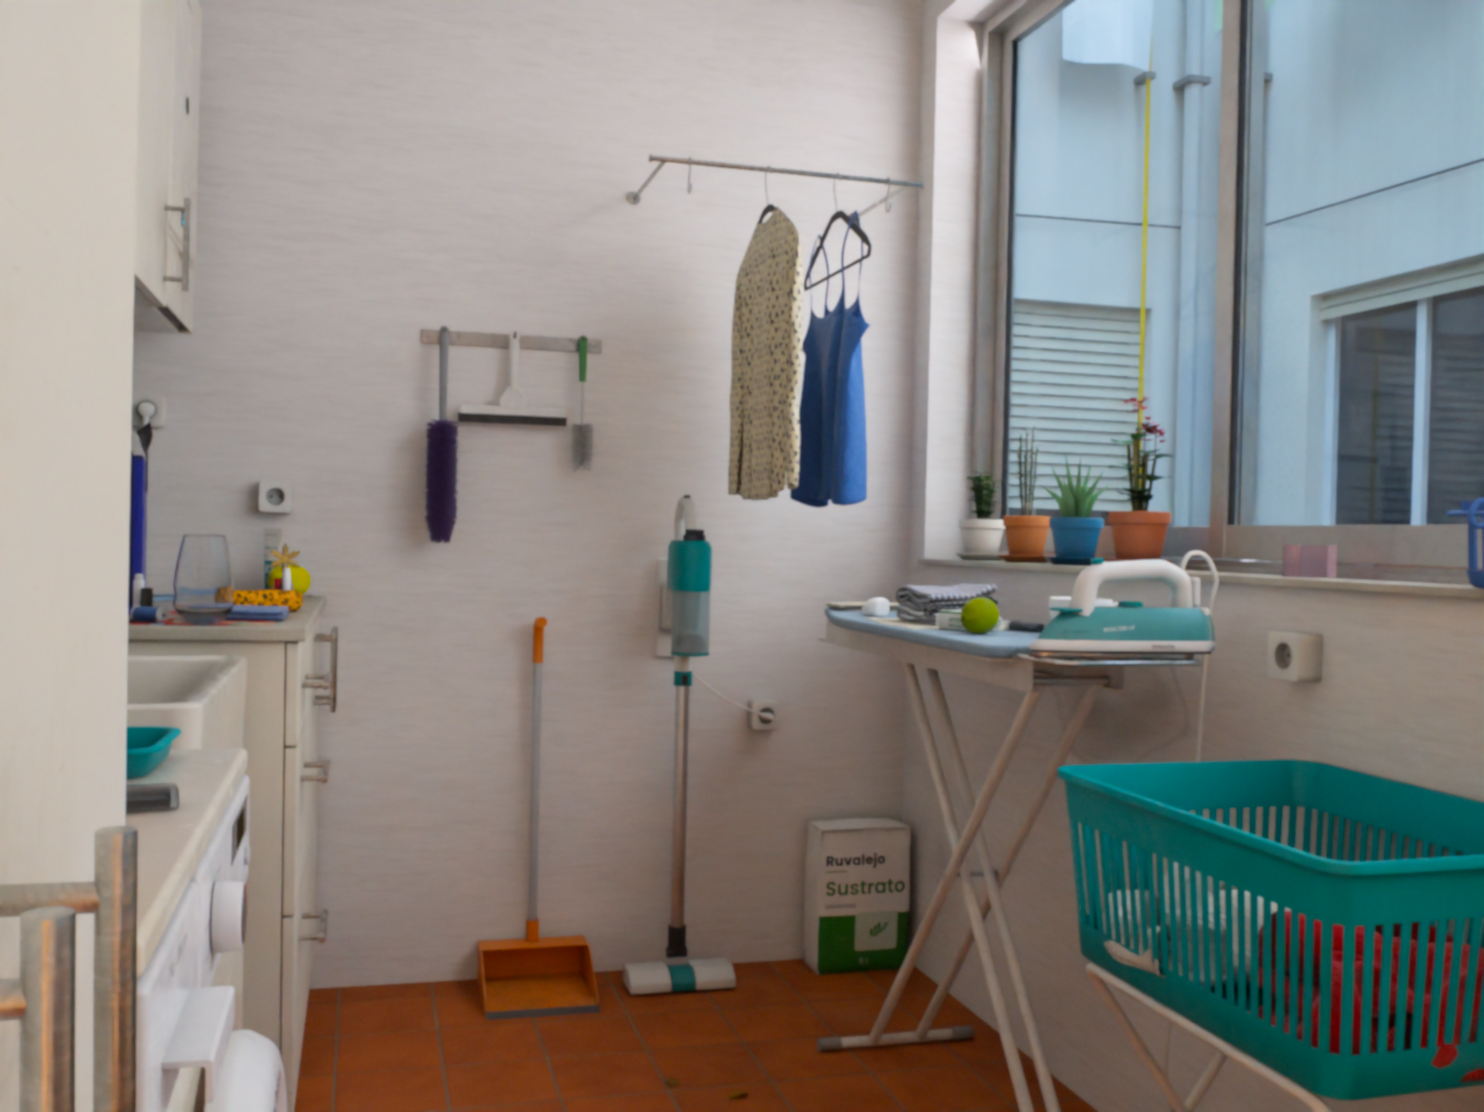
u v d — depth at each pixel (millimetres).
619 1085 2554
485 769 3139
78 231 502
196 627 2011
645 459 3224
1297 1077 1365
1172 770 1866
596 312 3184
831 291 3339
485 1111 2422
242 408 2978
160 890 740
